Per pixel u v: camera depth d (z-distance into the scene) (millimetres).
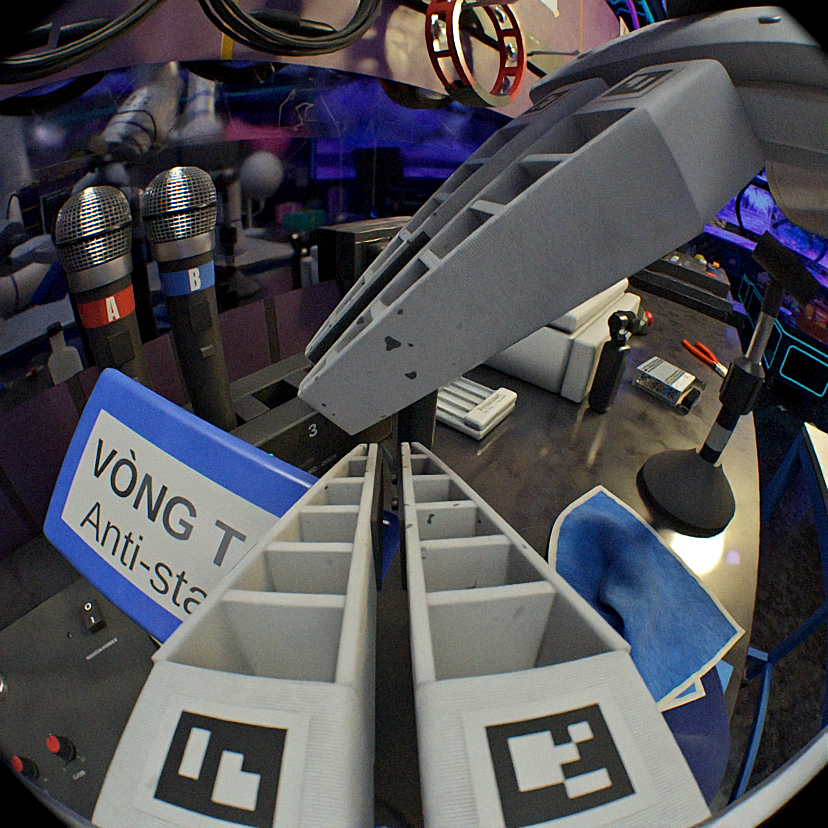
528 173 56
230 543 89
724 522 306
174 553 88
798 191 159
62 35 81
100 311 176
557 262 51
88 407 98
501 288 54
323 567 54
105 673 169
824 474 371
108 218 153
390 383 66
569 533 311
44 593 204
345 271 444
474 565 56
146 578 85
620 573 249
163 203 179
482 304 56
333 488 76
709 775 115
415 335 60
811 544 1183
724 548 291
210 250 225
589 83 60
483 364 563
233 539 90
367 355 62
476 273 53
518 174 57
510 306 56
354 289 85
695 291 1016
